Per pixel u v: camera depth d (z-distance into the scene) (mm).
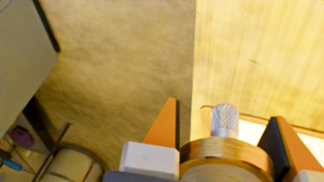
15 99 1780
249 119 348
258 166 109
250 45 274
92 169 3404
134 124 2576
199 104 367
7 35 1604
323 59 259
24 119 2411
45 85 2616
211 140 113
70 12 1816
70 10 1803
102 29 1826
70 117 2925
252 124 351
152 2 1541
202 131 402
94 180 3432
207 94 347
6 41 1609
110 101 2431
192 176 117
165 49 1760
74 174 3292
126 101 2344
